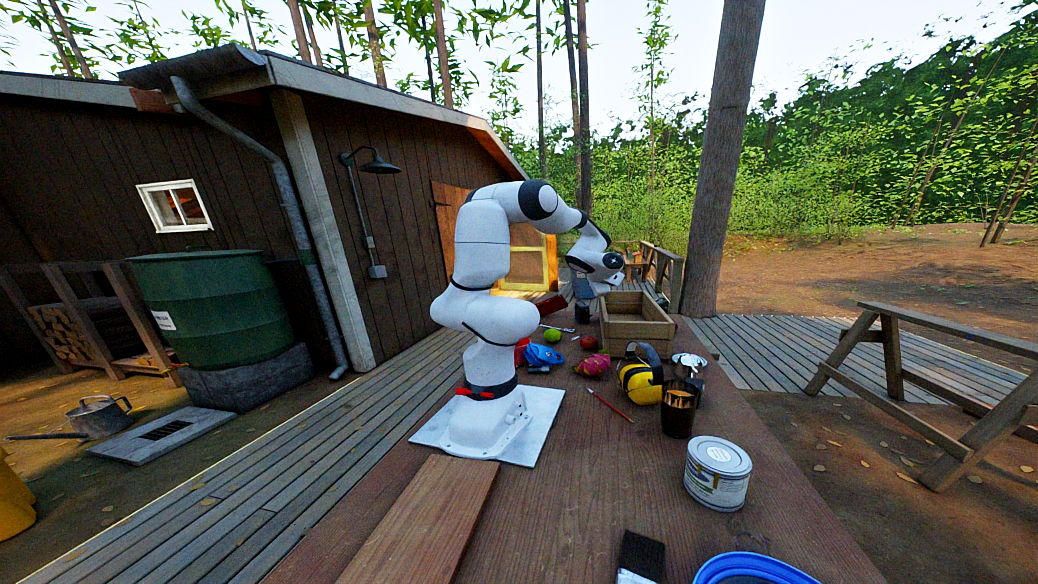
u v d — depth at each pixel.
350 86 1.755
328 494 1.231
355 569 0.388
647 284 5.305
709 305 3.270
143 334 2.046
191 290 1.601
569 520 0.457
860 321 1.623
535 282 5.000
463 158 3.743
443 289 3.349
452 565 0.388
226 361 1.754
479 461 0.562
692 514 0.459
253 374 1.873
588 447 0.607
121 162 2.156
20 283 2.696
